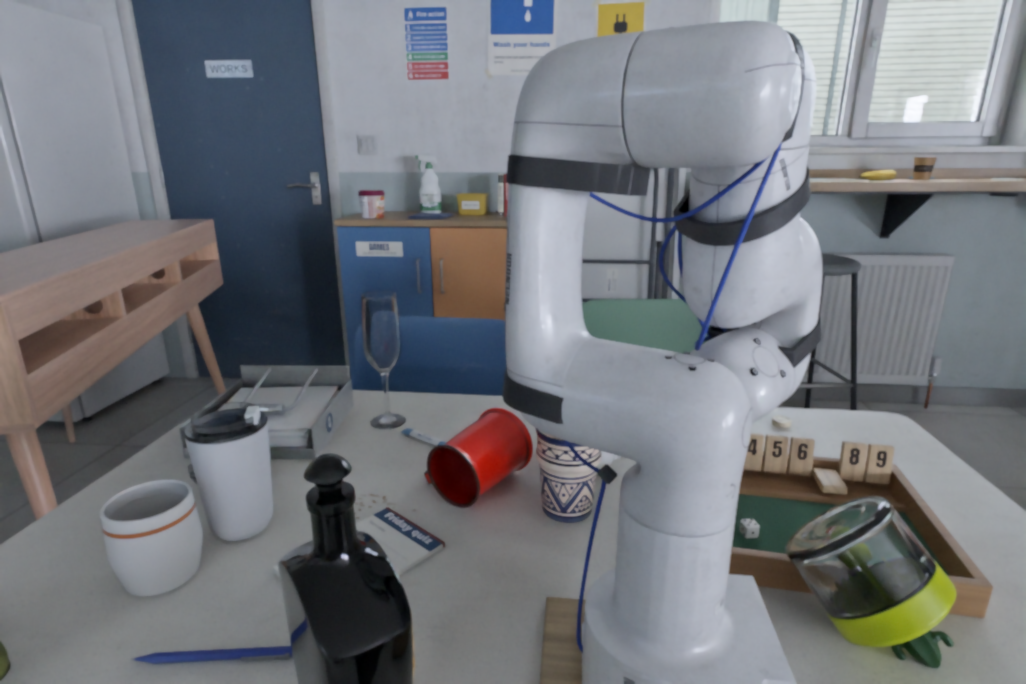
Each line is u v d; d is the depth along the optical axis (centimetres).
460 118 268.1
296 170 282.9
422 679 49.8
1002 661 51.5
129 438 254.7
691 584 39.7
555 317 41.8
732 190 41.0
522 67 258.9
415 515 72.3
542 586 60.4
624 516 41.5
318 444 86.5
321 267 296.4
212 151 284.2
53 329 146.2
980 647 52.9
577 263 43.2
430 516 72.1
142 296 179.8
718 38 31.7
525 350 41.6
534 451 87.6
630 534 41.0
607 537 68.0
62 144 250.0
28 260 146.3
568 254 41.8
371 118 272.0
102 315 156.1
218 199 291.1
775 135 32.8
